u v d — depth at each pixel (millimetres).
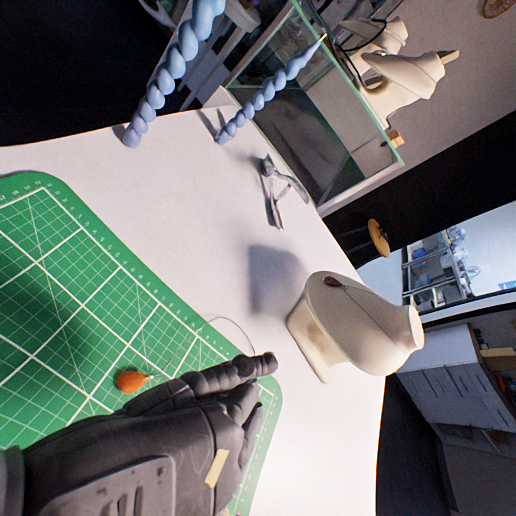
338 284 335
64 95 1181
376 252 2369
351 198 2215
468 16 1323
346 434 349
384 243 1952
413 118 1670
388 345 284
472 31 1341
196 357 241
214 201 347
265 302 341
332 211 2360
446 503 2352
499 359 1888
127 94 1495
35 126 1027
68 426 87
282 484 245
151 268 248
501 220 4203
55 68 1203
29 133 999
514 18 1279
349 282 355
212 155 383
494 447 2390
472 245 4233
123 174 263
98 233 219
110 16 1662
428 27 1396
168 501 83
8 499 64
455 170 1713
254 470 229
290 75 306
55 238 190
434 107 1577
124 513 75
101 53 1466
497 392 1982
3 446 132
